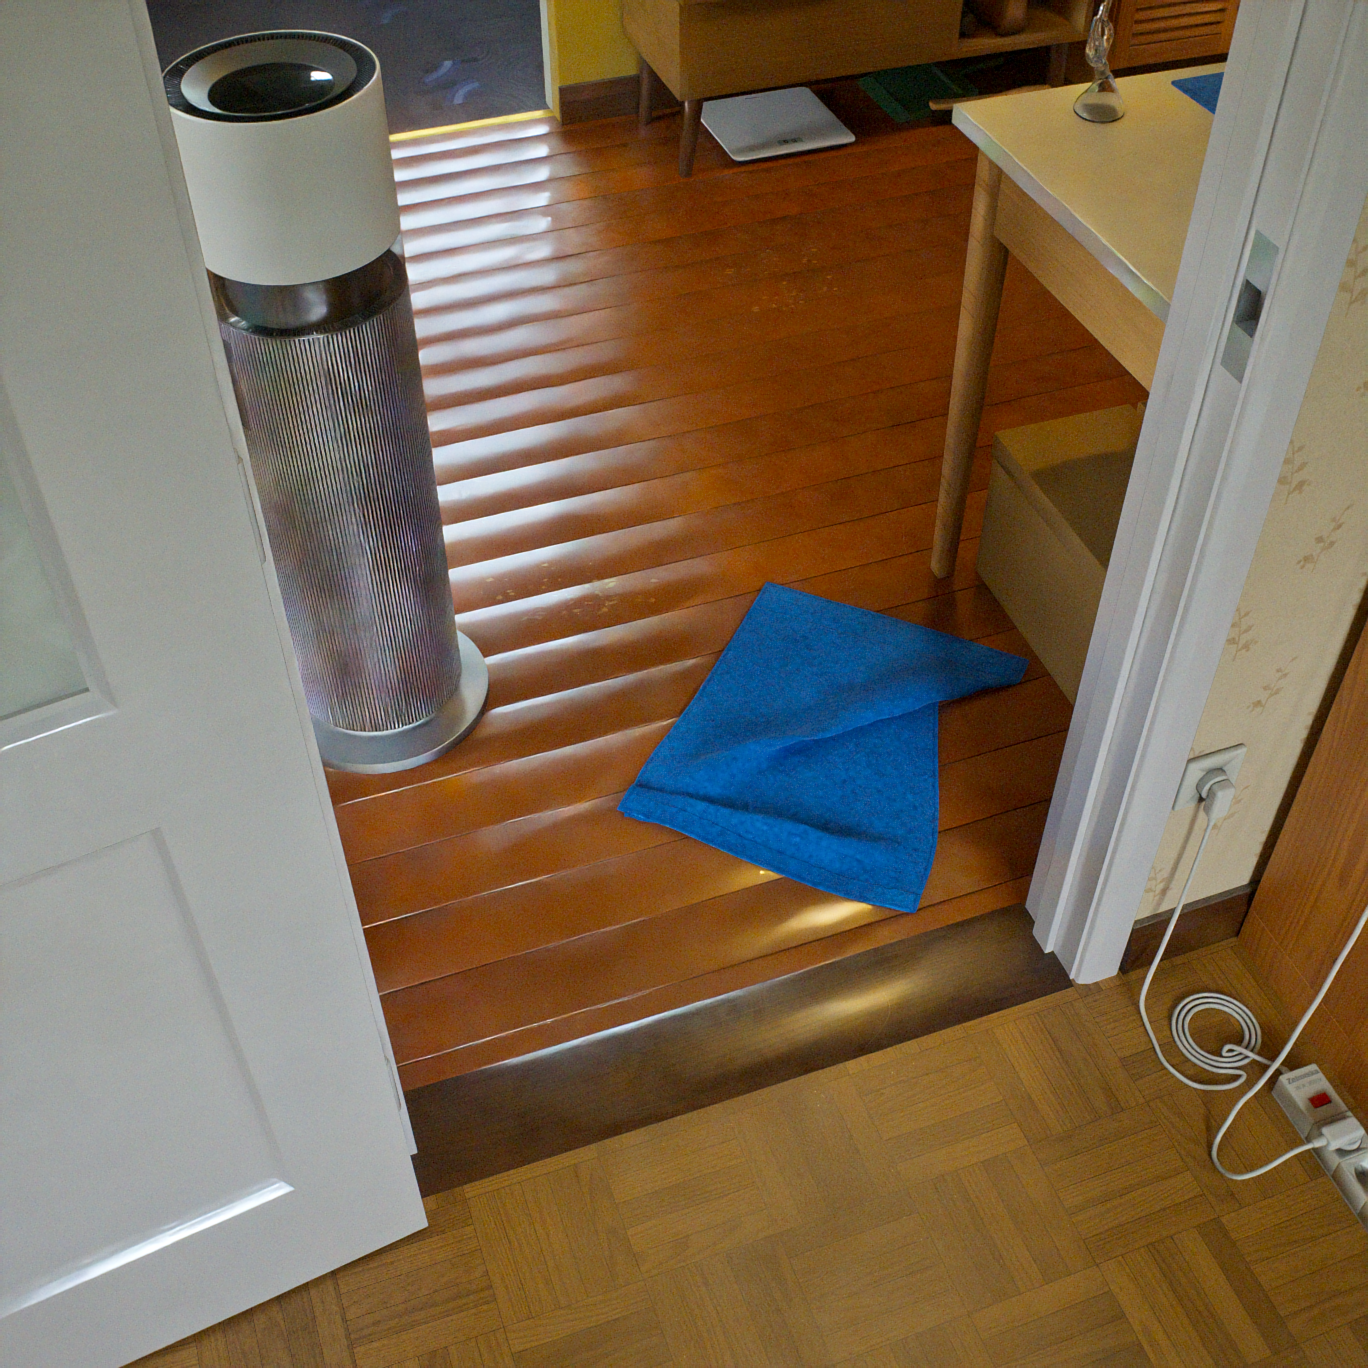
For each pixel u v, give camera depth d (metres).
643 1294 1.743
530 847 2.188
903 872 2.153
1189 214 1.860
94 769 1.138
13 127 0.831
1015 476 2.376
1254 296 1.369
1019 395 2.944
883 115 3.754
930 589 2.563
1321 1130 1.817
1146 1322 1.718
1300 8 1.197
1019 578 2.451
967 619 2.514
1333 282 1.326
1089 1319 1.721
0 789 1.108
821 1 3.311
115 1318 1.606
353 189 1.725
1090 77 3.818
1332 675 1.768
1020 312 3.145
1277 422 1.422
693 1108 1.905
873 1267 1.765
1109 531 2.244
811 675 2.419
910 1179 1.840
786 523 2.680
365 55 1.757
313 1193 1.632
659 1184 1.836
